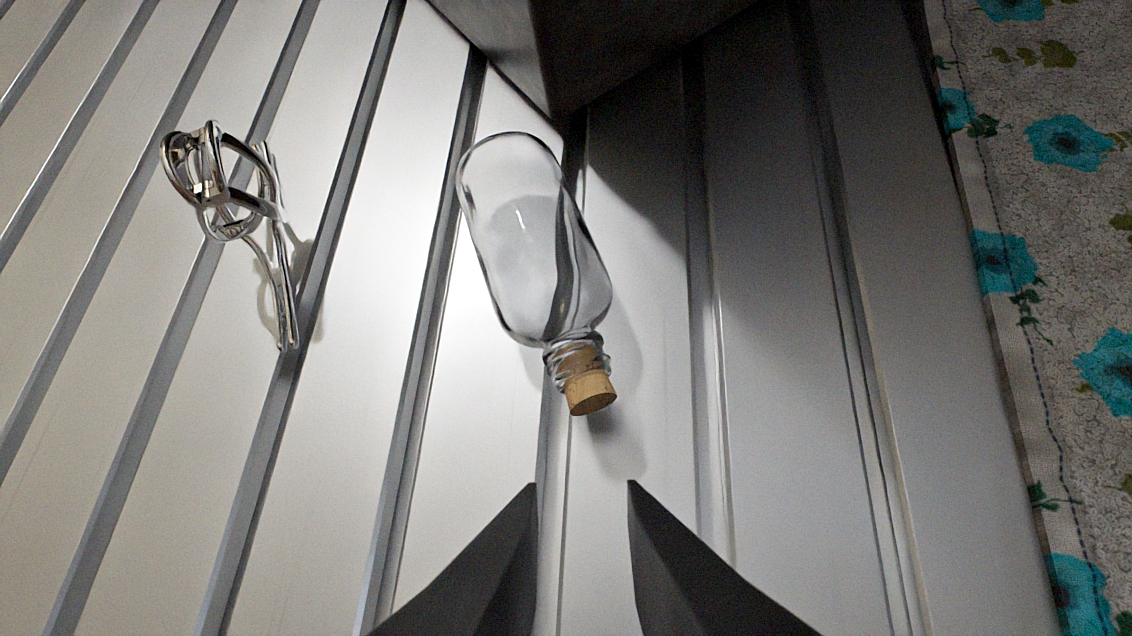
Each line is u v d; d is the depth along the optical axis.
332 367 0.224
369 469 0.204
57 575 0.198
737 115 0.260
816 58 0.272
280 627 0.183
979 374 0.196
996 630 0.163
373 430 0.210
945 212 0.226
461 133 0.283
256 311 0.240
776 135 0.252
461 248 0.243
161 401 0.236
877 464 0.198
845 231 0.232
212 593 0.192
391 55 0.305
